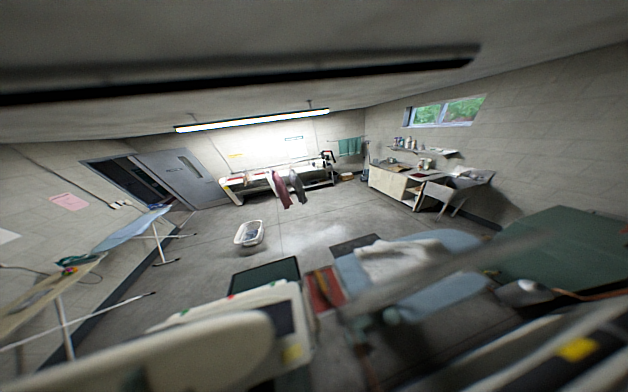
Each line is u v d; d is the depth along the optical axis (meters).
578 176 1.325
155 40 0.366
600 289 1.163
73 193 1.842
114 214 2.160
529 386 0.372
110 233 2.032
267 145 3.530
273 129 3.343
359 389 1.004
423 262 0.969
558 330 0.800
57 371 0.465
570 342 0.437
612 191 1.210
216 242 2.632
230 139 3.231
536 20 0.536
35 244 1.453
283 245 2.347
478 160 1.948
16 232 1.383
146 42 0.369
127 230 2.003
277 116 2.307
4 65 0.379
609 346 0.412
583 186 1.321
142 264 2.247
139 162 2.926
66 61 0.397
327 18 0.375
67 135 1.575
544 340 0.760
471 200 2.210
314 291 0.948
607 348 0.409
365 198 3.380
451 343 1.143
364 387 1.009
